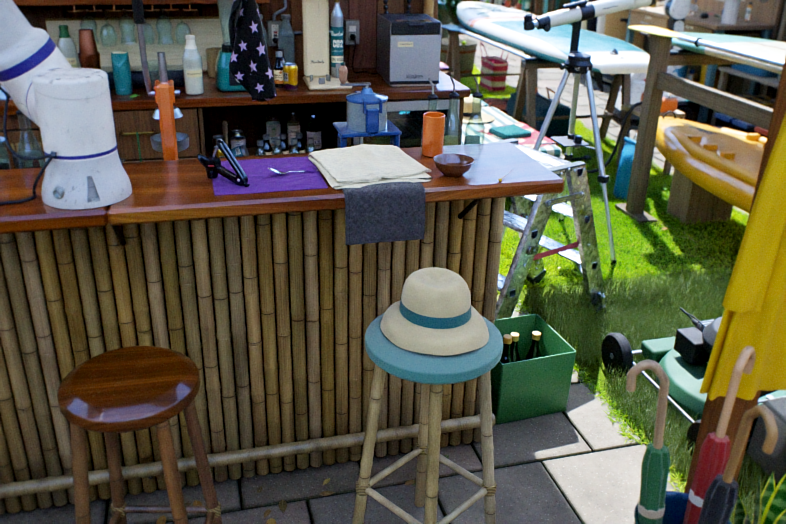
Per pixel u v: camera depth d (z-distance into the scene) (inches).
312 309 89.24
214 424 92.38
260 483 96.51
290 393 93.38
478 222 90.81
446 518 78.07
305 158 83.18
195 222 81.35
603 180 154.67
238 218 84.11
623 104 216.76
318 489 95.77
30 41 68.52
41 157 67.10
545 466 101.00
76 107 65.15
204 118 157.29
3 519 89.70
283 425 95.35
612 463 101.65
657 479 64.09
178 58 150.99
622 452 103.79
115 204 69.29
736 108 146.18
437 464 73.48
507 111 265.27
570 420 110.31
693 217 180.81
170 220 69.81
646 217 181.86
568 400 114.59
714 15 278.66
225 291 85.75
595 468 100.66
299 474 98.23
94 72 67.45
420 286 70.67
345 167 78.80
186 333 86.78
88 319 82.73
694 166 164.69
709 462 65.65
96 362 67.70
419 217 75.73
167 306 84.81
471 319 72.71
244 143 152.89
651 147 177.16
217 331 87.73
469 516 92.11
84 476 65.47
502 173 80.15
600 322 129.26
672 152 174.46
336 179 74.89
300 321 89.59
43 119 65.87
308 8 140.67
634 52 210.42
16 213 66.74
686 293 140.91
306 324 90.53
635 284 143.49
